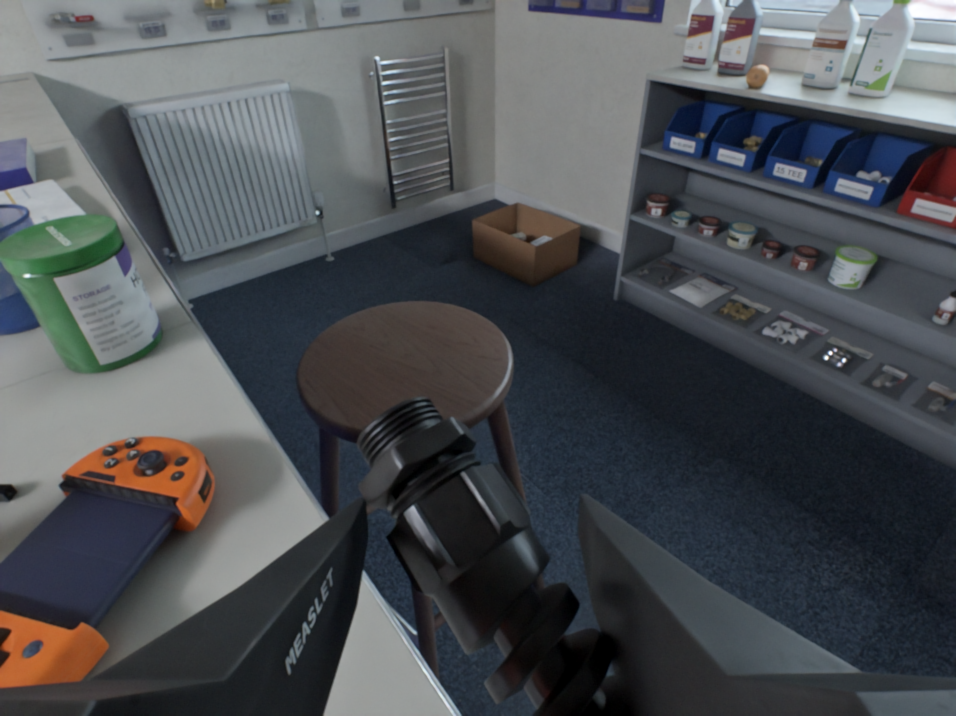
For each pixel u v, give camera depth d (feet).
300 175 7.724
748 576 4.268
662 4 6.628
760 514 4.722
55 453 1.300
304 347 6.891
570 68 8.131
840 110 4.591
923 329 4.746
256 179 7.374
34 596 0.939
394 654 0.910
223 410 1.406
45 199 2.514
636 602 0.289
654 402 5.899
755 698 0.193
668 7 6.617
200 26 6.496
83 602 0.928
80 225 1.491
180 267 7.695
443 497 0.350
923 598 4.080
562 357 6.579
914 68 5.016
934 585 4.159
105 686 0.187
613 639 0.325
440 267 8.490
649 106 6.085
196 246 7.293
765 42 5.820
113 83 6.283
